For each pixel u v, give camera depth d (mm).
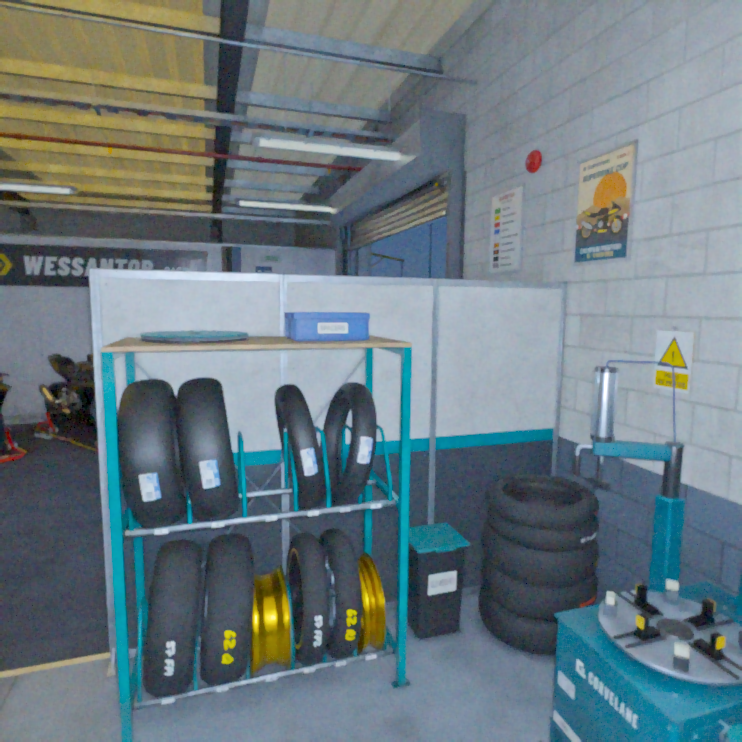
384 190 5385
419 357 2953
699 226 2337
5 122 6786
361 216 6716
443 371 3012
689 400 2410
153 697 2189
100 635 2814
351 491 2251
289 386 2325
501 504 2716
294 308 2695
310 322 2291
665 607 1958
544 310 3183
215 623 2084
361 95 5799
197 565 2222
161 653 2008
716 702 1550
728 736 1451
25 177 9757
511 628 2704
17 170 8480
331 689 2436
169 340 2123
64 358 7331
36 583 3329
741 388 2172
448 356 3011
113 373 1909
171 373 2541
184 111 4708
